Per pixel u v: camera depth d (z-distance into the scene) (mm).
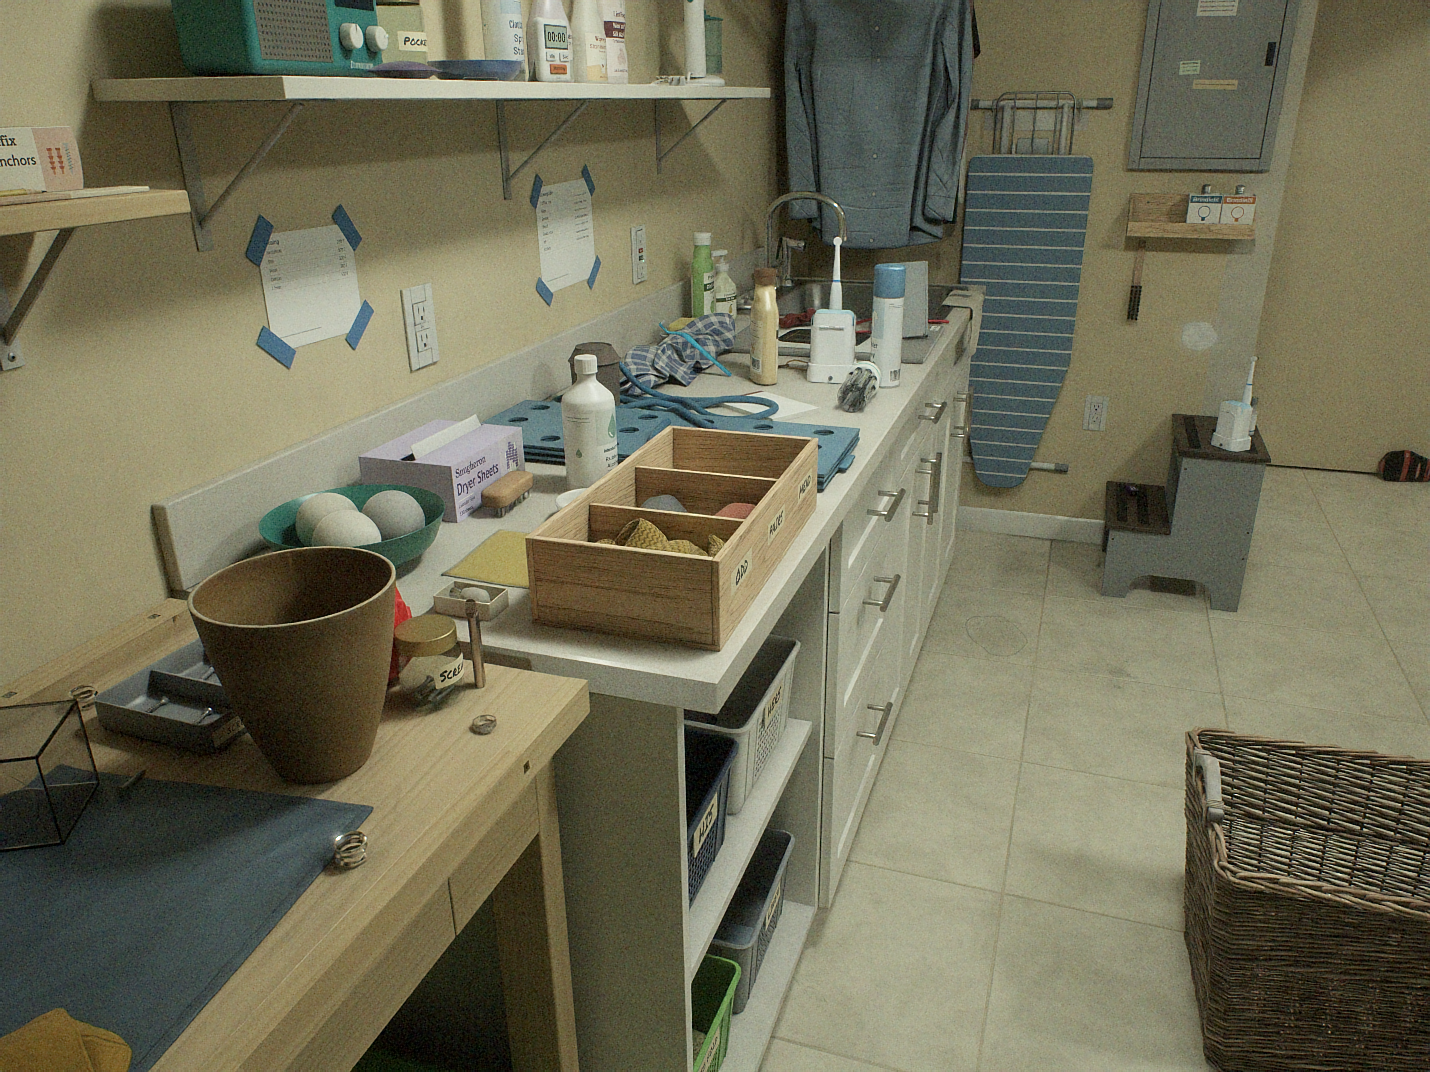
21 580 983
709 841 1311
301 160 1262
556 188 1855
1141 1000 1765
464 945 1224
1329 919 1454
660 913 1104
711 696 966
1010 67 3140
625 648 1016
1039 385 3372
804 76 2851
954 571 3373
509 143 1696
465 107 1569
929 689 2701
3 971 655
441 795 820
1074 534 3583
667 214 2349
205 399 1165
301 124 1255
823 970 1833
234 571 842
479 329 1675
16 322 925
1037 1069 1642
